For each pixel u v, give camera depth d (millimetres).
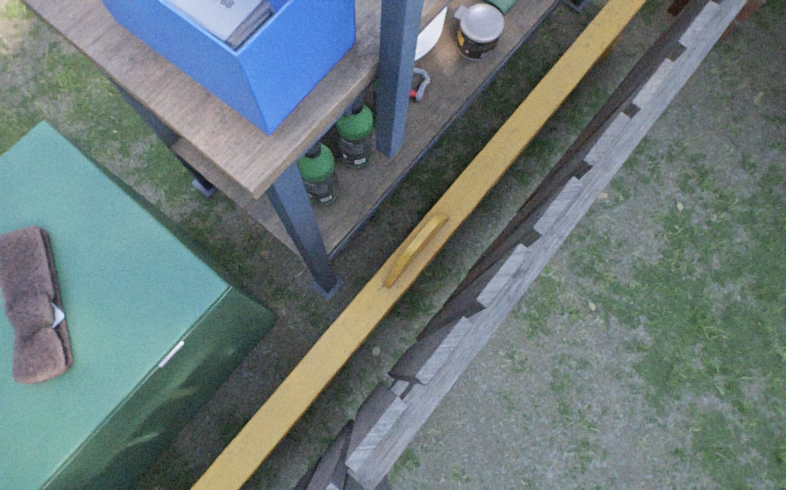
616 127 574
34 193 767
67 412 678
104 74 815
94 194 766
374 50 506
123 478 970
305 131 481
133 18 460
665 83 741
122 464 898
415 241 970
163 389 800
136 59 503
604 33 1257
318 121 484
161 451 1080
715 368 1190
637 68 1096
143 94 492
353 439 581
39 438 669
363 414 769
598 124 830
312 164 850
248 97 420
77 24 515
